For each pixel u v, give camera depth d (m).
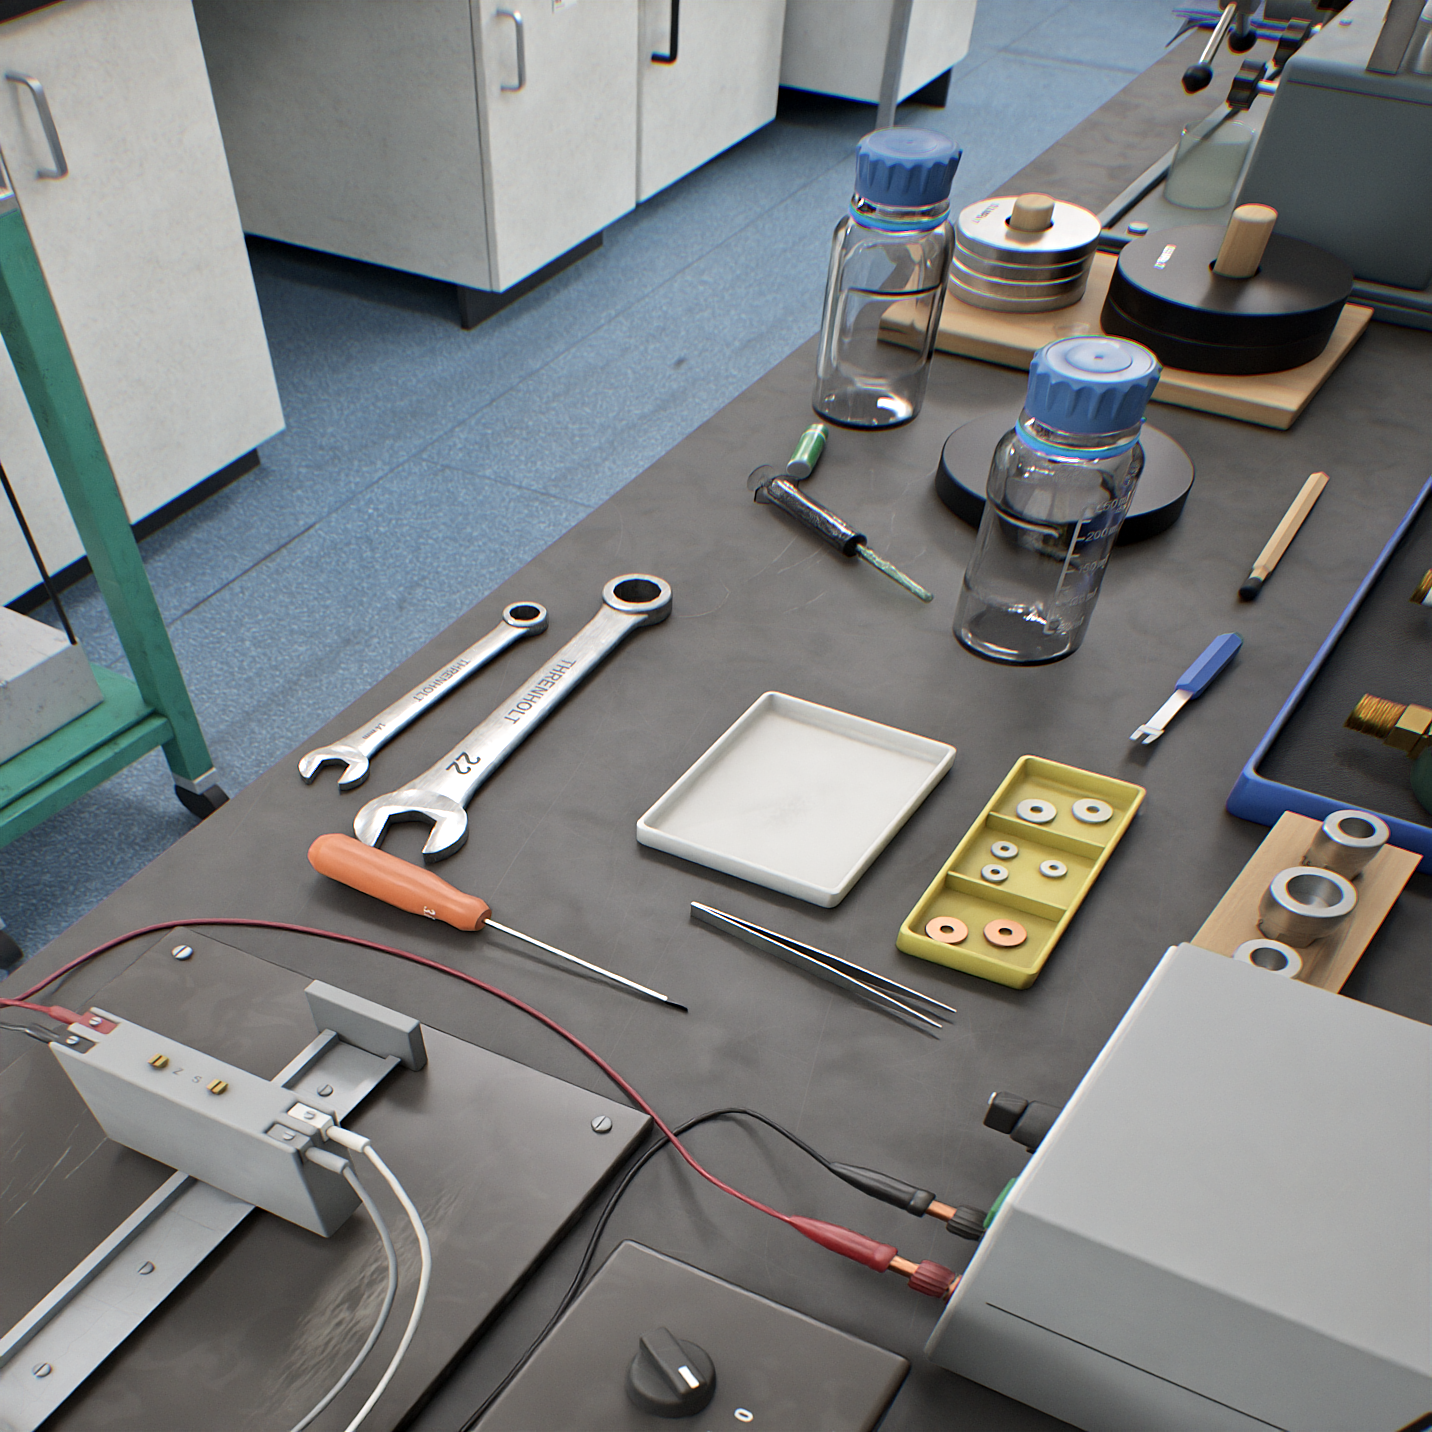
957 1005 0.642
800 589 0.830
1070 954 0.660
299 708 2.024
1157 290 0.928
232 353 2.137
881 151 0.801
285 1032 0.616
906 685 0.778
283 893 0.682
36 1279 0.544
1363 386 0.972
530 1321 0.546
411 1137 0.583
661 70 2.727
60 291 1.845
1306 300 0.920
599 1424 0.446
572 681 0.766
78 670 1.646
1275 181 1.008
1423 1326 0.387
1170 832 0.709
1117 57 3.535
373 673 2.071
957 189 3.070
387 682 0.778
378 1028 0.586
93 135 1.774
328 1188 0.522
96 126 1.772
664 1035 0.631
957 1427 0.521
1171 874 0.692
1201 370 0.945
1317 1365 0.401
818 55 3.086
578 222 2.679
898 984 0.638
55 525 2.024
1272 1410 0.433
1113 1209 0.409
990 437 0.890
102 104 1.764
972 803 0.721
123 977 0.635
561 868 0.693
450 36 2.260
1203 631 0.808
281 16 2.361
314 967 0.654
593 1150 0.580
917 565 0.845
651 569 0.842
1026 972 0.634
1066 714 0.763
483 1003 0.641
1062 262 0.968
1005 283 0.980
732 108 2.991
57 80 1.700
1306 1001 0.456
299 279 2.810
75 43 1.696
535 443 2.449
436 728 0.755
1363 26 0.983
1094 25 3.668
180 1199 0.564
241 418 2.217
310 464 2.407
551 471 2.396
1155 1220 0.407
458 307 2.742
